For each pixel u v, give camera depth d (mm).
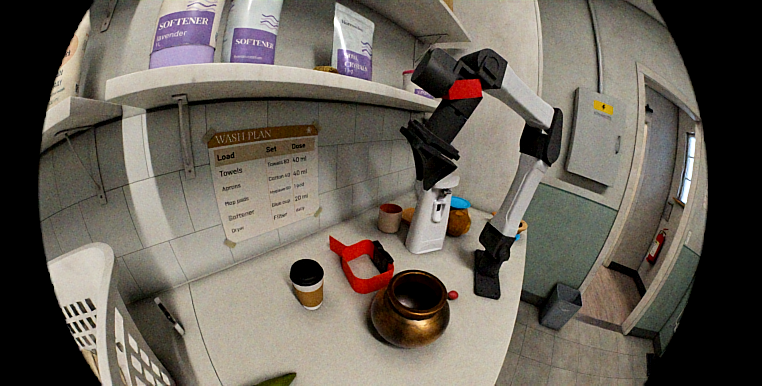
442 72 260
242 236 446
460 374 230
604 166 687
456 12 699
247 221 450
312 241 593
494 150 792
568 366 546
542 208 1117
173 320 201
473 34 693
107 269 71
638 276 812
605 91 601
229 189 395
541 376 589
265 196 474
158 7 118
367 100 518
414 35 737
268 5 221
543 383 532
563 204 1000
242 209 432
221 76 156
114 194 168
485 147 817
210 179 355
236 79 171
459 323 341
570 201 959
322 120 548
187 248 331
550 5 637
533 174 360
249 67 177
